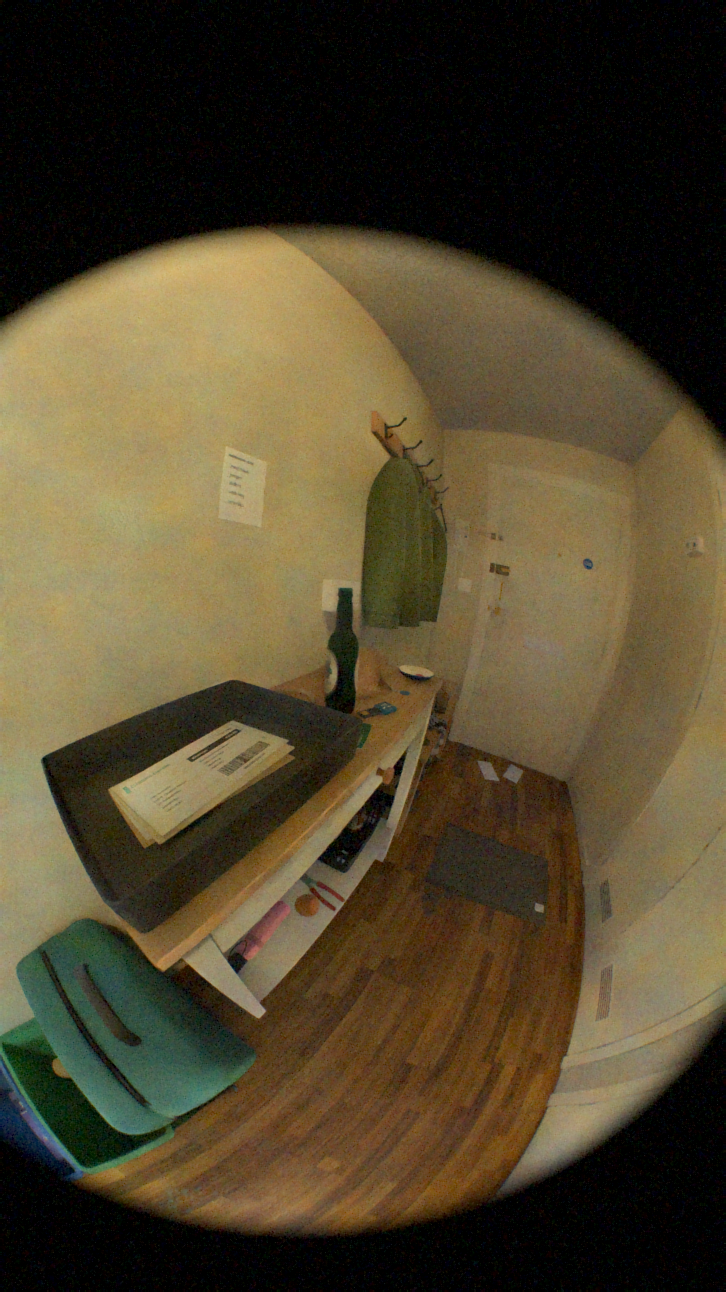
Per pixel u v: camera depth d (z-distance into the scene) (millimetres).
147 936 165
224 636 501
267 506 452
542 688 1488
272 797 246
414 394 672
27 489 147
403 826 1297
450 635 1762
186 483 312
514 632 1483
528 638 1433
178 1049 191
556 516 973
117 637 340
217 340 154
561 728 1477
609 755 1027
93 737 316
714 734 251
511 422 713
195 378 198
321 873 844
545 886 879
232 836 216
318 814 302
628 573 808
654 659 662
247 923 279
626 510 609
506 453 937
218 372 211
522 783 1562
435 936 794
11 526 156
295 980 680
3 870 243
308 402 374
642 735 728
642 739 722
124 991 246
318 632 741
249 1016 560
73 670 301
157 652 403
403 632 1327
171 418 226
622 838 672
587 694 1286
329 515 602
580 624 1172
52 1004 177
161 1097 115
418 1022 522
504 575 1354
